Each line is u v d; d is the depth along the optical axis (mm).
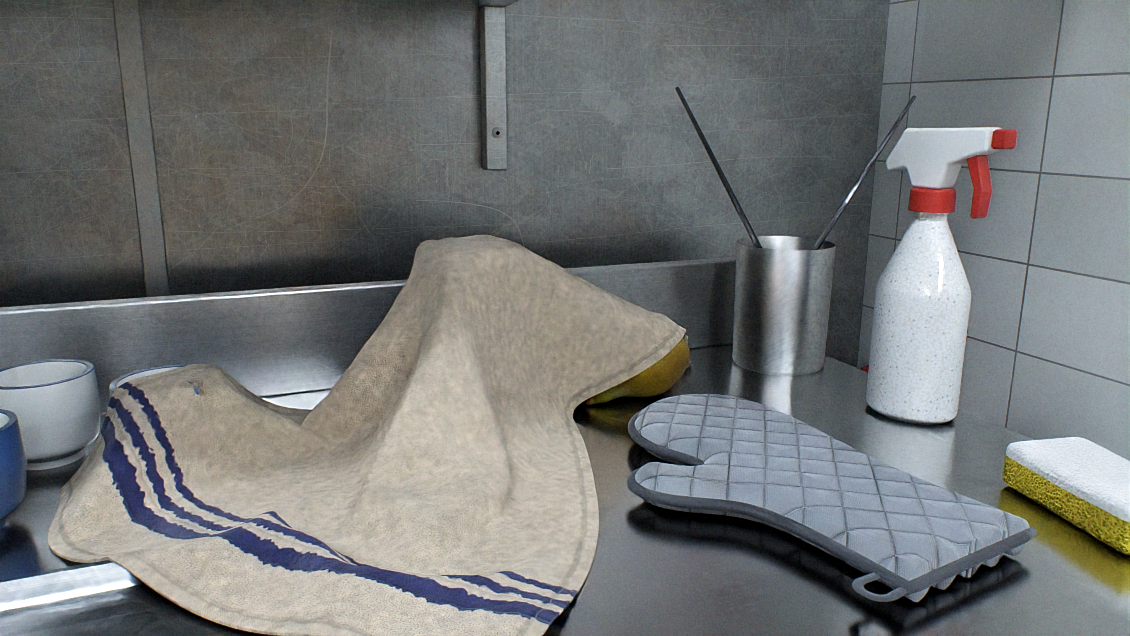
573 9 924
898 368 716
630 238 1012
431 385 584
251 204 845
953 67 991
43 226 782
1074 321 874
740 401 694
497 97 892
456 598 440
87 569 461
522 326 690
